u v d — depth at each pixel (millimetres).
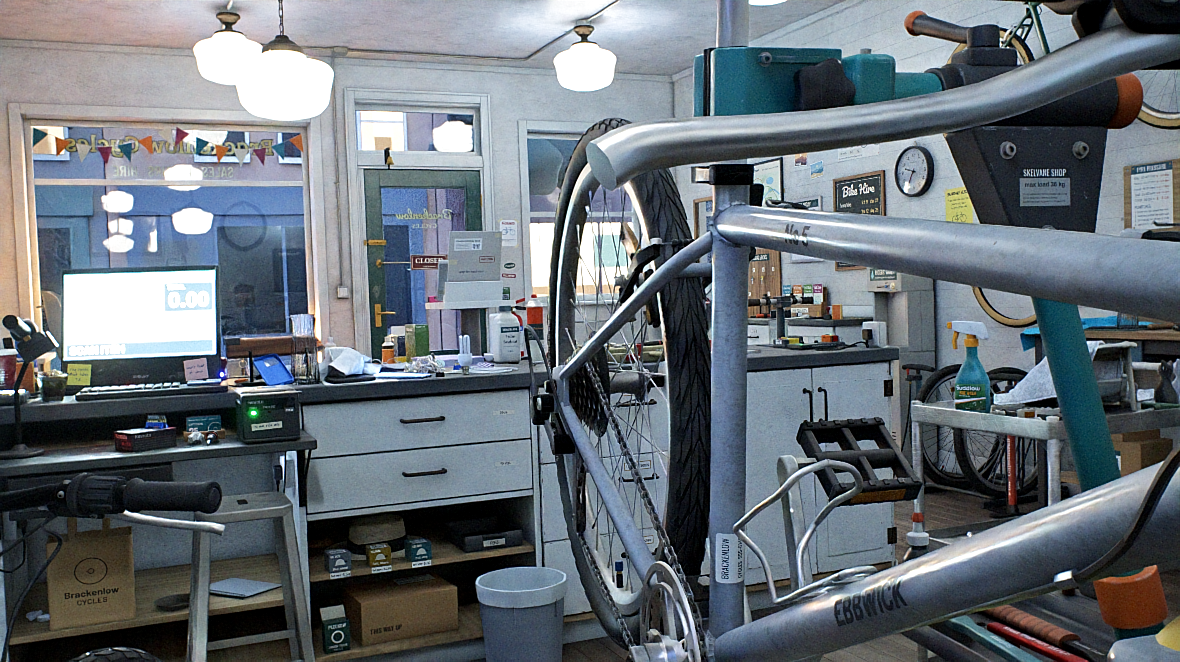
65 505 1142
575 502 1369
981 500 5304
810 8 6936
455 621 3220
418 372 3282
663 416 3424
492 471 3206
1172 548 428
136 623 2827
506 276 8411
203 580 2607
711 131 225
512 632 2946
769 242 803
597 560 1437
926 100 235
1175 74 4696
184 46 7346
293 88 4224
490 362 3765
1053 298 496
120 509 1136
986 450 5853
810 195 7244
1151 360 4275
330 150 7844
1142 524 400
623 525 1107
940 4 6015
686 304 1032
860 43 6679
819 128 229
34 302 7242
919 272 604
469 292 3955
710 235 919
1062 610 1315
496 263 3973
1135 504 435
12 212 7024
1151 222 4819
